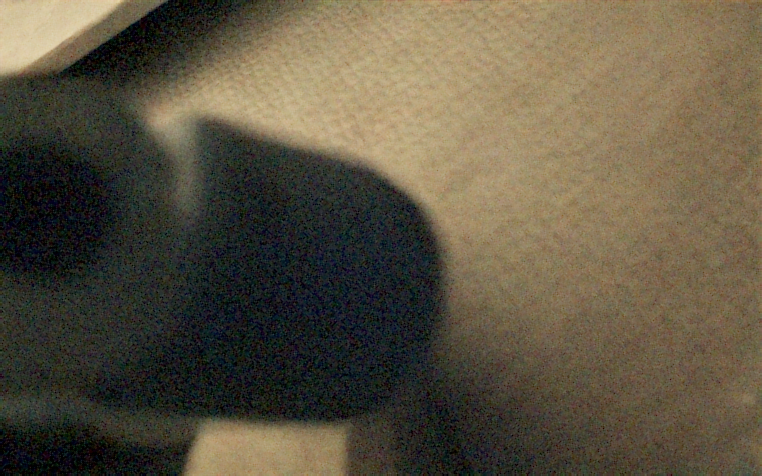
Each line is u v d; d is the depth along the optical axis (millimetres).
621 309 53
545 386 52
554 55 92
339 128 112
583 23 93
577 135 78
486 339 63
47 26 169
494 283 69
